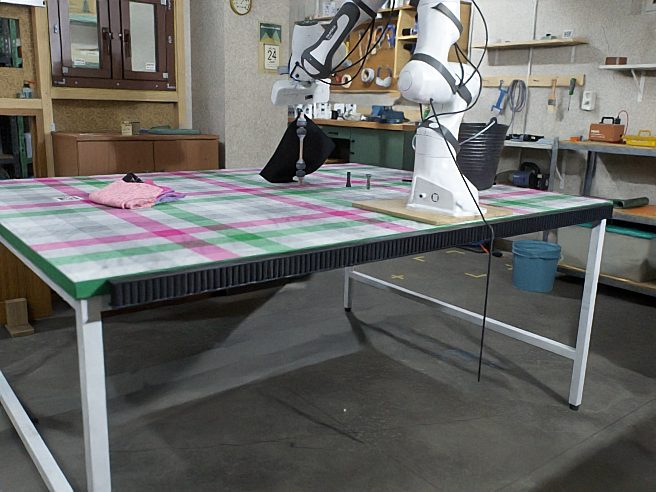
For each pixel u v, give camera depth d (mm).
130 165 2785
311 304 3196
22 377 2273
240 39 3030
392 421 2042
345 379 2341
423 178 1621
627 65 3456
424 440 1932
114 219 1436
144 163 2824
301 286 3501
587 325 2074
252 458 1806
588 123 3904
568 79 3957
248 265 1110
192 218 1478
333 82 5819
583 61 3882
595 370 2494
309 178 2323
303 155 2161
